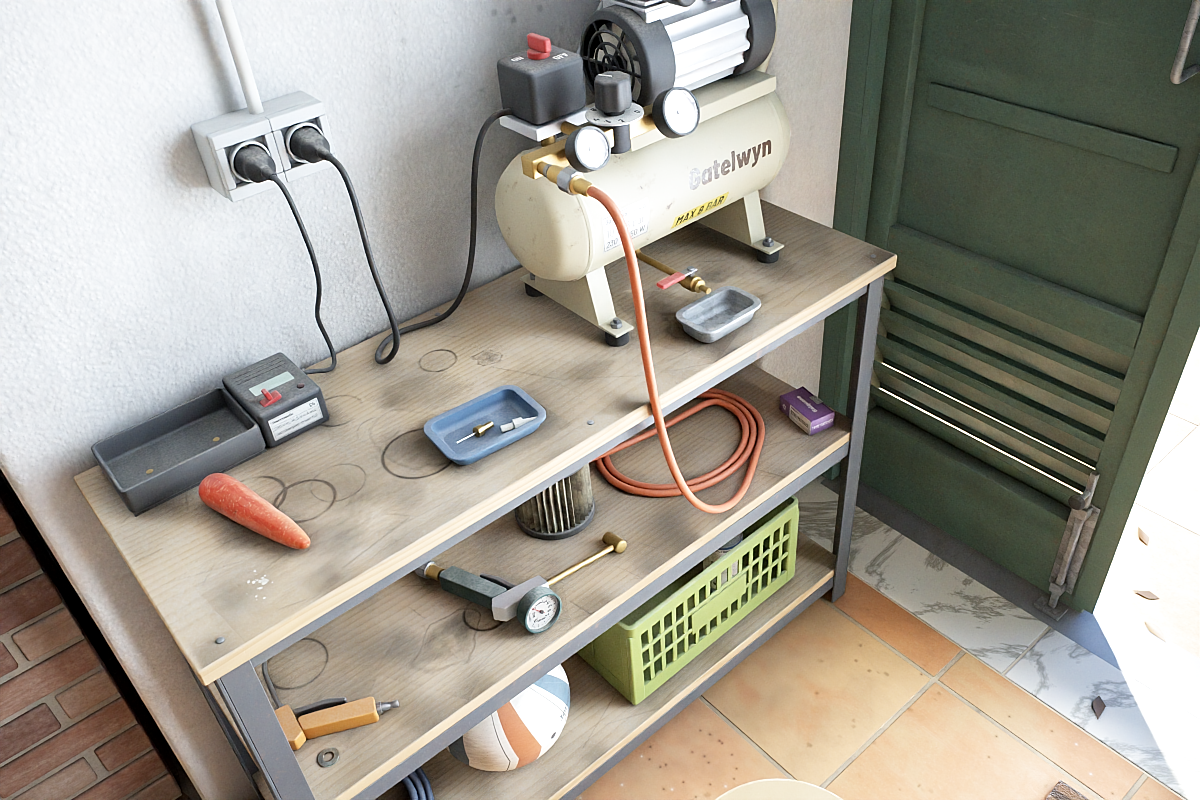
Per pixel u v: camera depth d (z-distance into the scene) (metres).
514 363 1.256
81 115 0.995
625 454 1.586
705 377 1.225
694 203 1.270
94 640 1.901
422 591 1.385
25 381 1.074
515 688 1.284
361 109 1.189
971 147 1.537
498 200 1.219
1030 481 1.744
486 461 1.109
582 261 1.192
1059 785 1.525
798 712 1.669
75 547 1.199
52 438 1.122
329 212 1.222
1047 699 1.657
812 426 1.578
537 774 1.512
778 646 1.778
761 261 1.410
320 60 1.130
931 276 1.689
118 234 1.069
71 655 1.366
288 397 1.144
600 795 1.575
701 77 1.221
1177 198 1.331
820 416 1.581
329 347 1.273
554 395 1.197
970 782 1.550
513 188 1.179
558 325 1.318
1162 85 1.282
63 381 1.101
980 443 1.771
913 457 1.921
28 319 1.047
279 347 1.260
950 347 1.727
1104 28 1.306
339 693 1.259
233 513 1.033
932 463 1.888
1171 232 1.358
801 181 1.649
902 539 1.962
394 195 1.270
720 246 1.455
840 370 1.925
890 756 1.594
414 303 1.367
